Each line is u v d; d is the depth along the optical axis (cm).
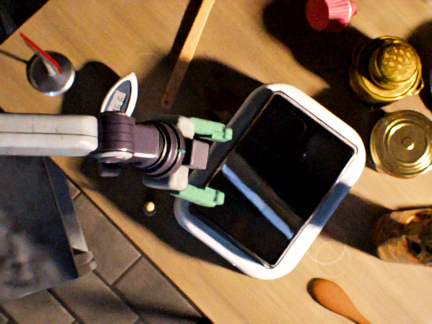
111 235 213.7
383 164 135.9
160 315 213.1
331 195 134.1
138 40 142.5
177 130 106.6
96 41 141.9
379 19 146.2
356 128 144.3
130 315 212.6
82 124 96.4
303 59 144.5
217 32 143.7
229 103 142.8
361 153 135.2
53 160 139.8
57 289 211.7
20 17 216.5
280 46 144.4
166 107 141.0
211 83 142.9
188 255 140.2
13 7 216.4
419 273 143.1
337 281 141.9
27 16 216.7
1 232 155.9
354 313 140.5
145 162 103.6
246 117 134.1
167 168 106.0
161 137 104.7
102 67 141.6
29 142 94.4
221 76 143.2
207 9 142.4
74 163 139.9
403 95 137.2
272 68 144.0
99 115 98.8
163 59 142.6
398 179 144.2
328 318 141.3
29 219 156.5
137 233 139.8
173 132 106.3
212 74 143.1
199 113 142.3
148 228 140.1
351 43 145.5
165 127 105.4
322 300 140.3
